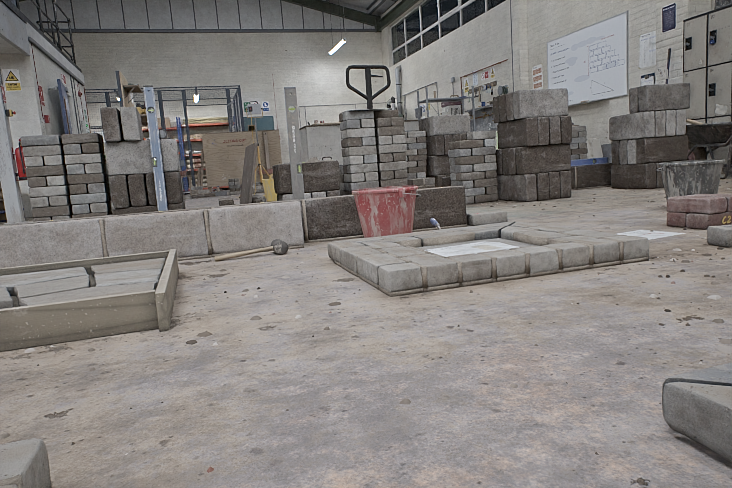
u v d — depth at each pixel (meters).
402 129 4.208
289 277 1.993
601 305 1.346
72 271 2.019
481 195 4.656
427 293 1.599
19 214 6.728
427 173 6.379
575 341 1.106
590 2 8.291
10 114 6.626
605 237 1.900
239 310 1.564
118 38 14.976
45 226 2.467
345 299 1.600
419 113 9.756
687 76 6.327
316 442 0.774
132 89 7.877
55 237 2.481
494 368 0.995
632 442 0.715
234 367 1.101
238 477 0.700
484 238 2.281
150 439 0.822
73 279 1.841
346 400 0.905
